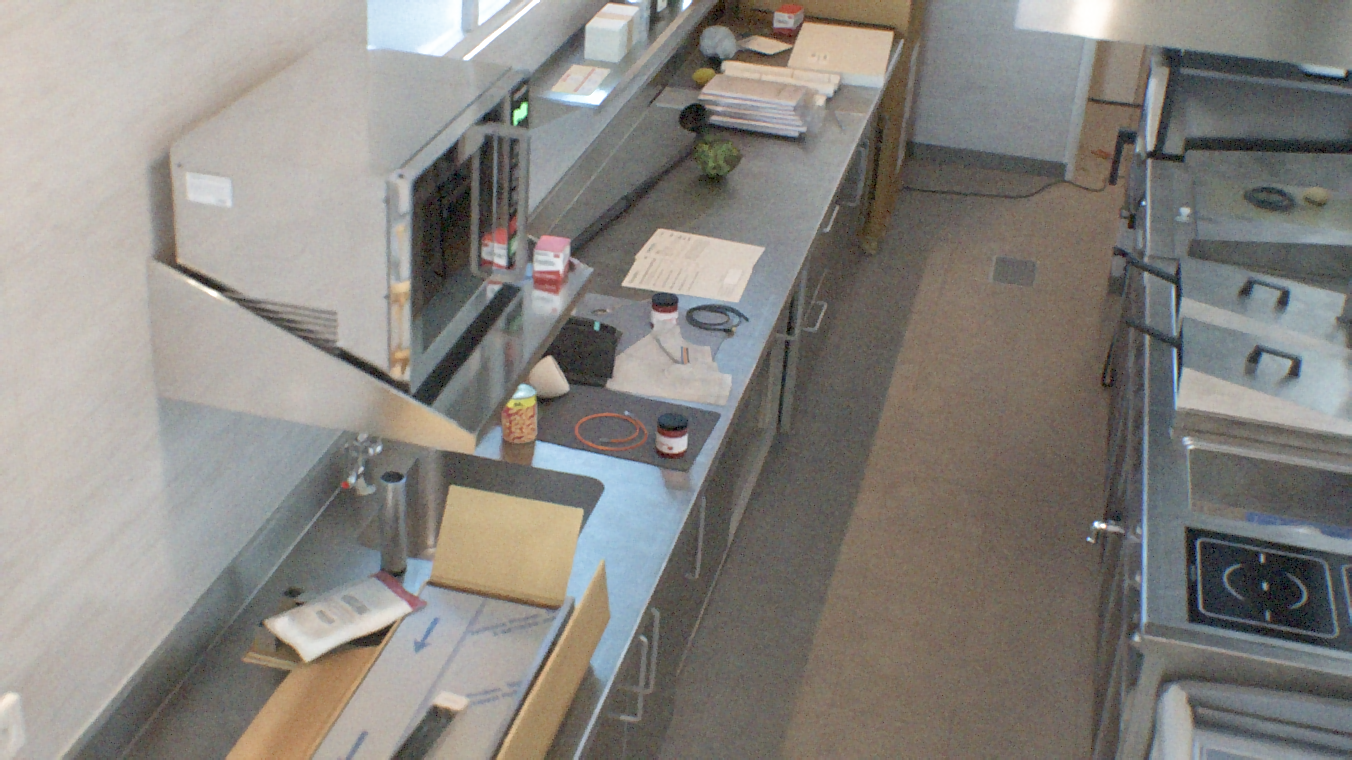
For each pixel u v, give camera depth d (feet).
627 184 16.669
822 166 17.403
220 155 8.344
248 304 8.662
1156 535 11.633
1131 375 15.217
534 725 8.700
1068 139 25.511
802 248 15.551
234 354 8.732
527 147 9.407
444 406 8.815
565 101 14.179
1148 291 15.163
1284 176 17.786
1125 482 14.496
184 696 9.577
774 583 16.056
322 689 9.286
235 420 9.957
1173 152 18.207
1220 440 12.851
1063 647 15.435
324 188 8.282
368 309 8.513
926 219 24.105
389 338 8.564
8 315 7.530
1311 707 10.369
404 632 9.673
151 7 8.274
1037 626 15.695
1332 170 17.642
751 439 16.303
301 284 8.546
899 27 21.579
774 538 16.728
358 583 10.105
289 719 9.096
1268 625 10.780
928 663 15.113
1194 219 17.041
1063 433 18.909
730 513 15.297
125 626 9.065
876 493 17.573
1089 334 21.148
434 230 8.724
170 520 9.367
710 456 12.213
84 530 8.481
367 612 9.826
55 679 8.448
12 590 7.932
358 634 9.671
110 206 8.211
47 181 7.652
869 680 14.853
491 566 10.086
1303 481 12.748
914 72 23.771
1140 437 13.751
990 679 14.963
